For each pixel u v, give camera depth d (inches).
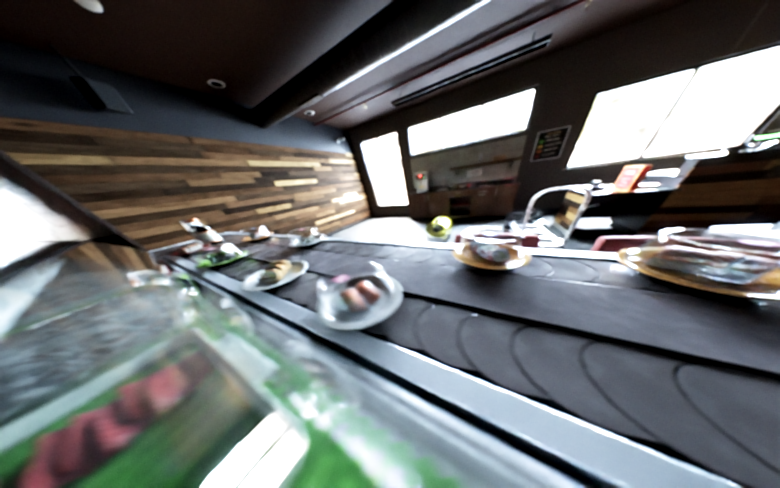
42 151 50.95
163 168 70.35
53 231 91.98
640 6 65.04
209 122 80.16
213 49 56.91
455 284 11.86
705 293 8.38
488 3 55.00
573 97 91.82
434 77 91.97
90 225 100.54
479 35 67.62
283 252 24.33
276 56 63.41
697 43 70.14
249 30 52.39
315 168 132.68
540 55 86.35
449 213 145.07
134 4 41.95
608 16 67.62
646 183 73.17
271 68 68.85
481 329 8.39
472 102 109.71
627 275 10.51
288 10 48.39
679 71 76.13
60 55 49.25
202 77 68.25
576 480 7.41
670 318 7.47
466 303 10.01
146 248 69.12
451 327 8.74
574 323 7.88
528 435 4.85
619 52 78.38
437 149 136.92
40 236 89.07
